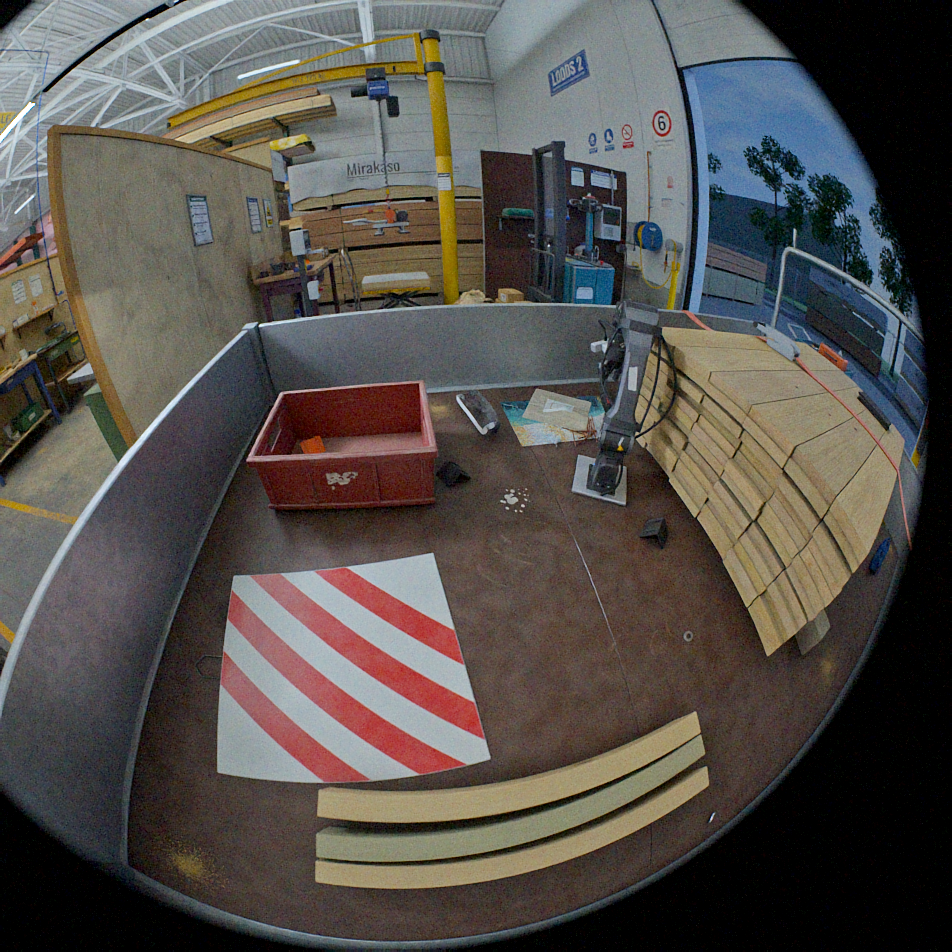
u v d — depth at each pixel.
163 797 0.184
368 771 0.294
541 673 0.401
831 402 0.293
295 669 0.448
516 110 5.715
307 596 0.576
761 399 0.363
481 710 0.368
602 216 3.029
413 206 4.262
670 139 2.046
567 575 0.551
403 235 4.497
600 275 2.465
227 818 0.187
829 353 0.719
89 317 0.987
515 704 0.365
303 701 0.398
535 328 1.084
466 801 0.207
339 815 0.198
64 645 0.241
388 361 1.159
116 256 1.102
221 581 0.604
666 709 0.259
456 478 0.791
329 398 0.926
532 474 0.801
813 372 0.418
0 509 1.531
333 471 0.704
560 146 1.990
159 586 0.509
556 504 0.708
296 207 4.241
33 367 2.319
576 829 0.127
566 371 1.169
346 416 0.957
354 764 0.304
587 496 0.711
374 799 0.222
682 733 0.178
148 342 1.401
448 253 3.313
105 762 0.173
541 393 1.121
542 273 3.058
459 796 0.216
